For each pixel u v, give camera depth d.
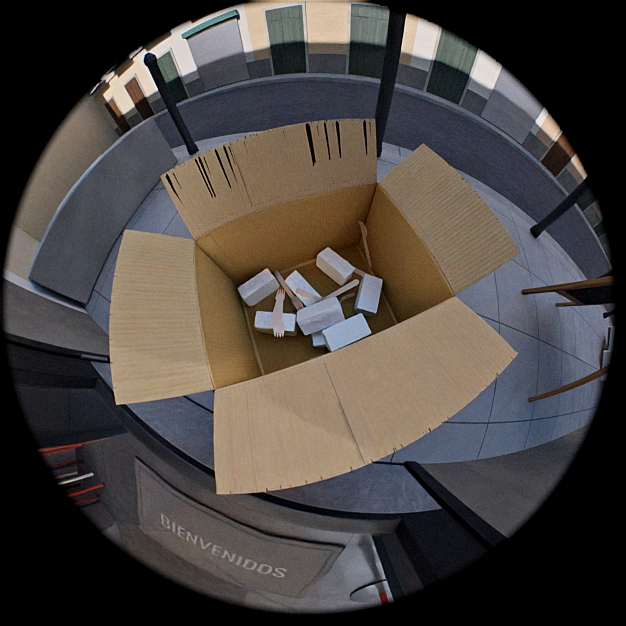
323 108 1.375
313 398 0.199
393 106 1.516
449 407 0.142
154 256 0.246
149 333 0.200
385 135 1.101
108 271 0.674
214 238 0.352
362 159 0.299
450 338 0.205
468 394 0.143
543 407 0.337
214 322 0.324
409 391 0.174
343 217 0.441
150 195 0.847
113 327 0.160
